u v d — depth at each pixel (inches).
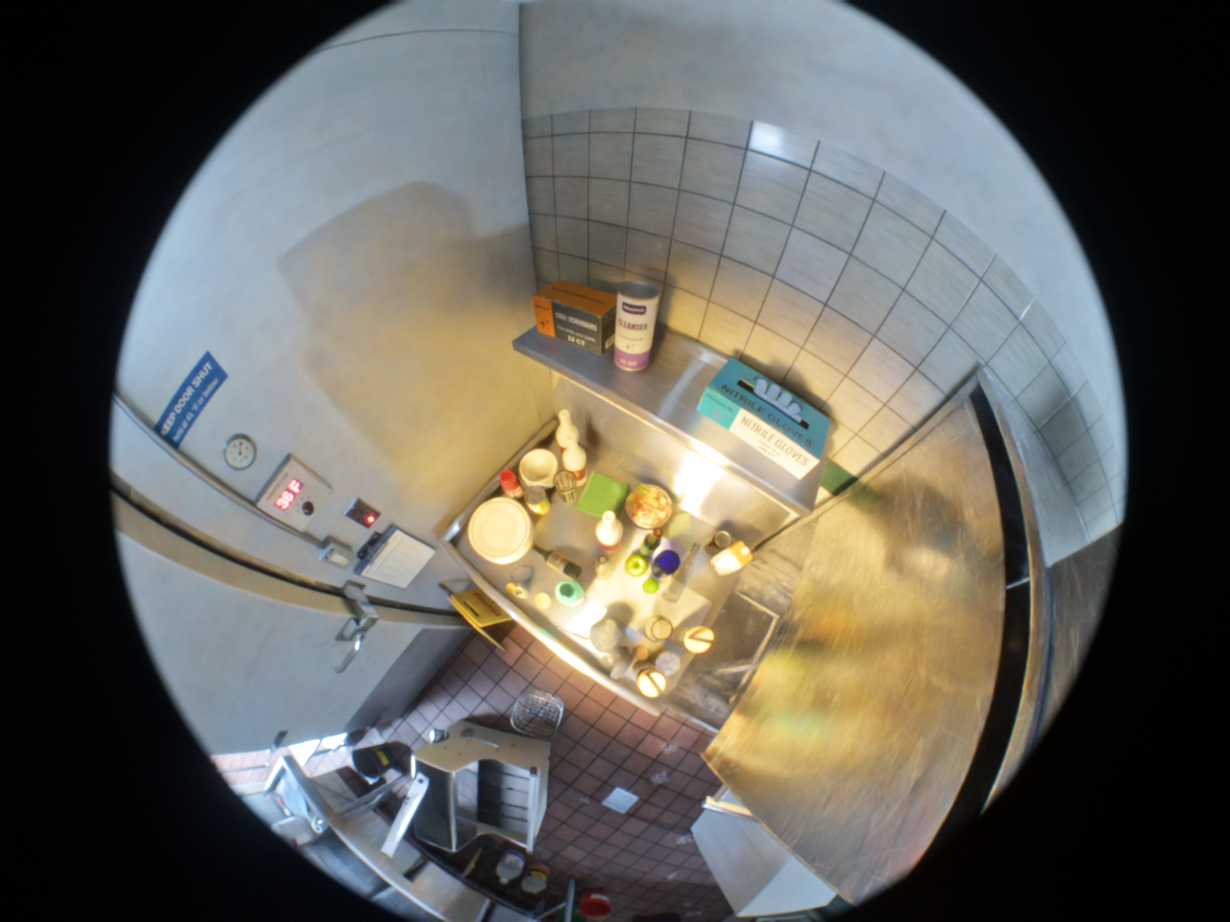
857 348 16.18
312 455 17.21
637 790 40.18
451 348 26.63
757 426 19.33
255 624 10.42
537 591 36.57
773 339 20.55
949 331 10.05
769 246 15.32
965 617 5.02
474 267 23.00
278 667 12.55
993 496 5.96
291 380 12.97
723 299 20.74
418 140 9.99
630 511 40.25
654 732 49.35
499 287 27.17
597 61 8.18
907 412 15.98
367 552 27.44
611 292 26.73
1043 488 3.78
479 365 31.46
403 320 20.02
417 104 7.36
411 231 15.44
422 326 22.14
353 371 18.06
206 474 7.03
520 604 35.42
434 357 25.35
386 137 7.97
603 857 26.70
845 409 20.14
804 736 8.88
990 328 7.36
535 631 31.71
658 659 29.42
